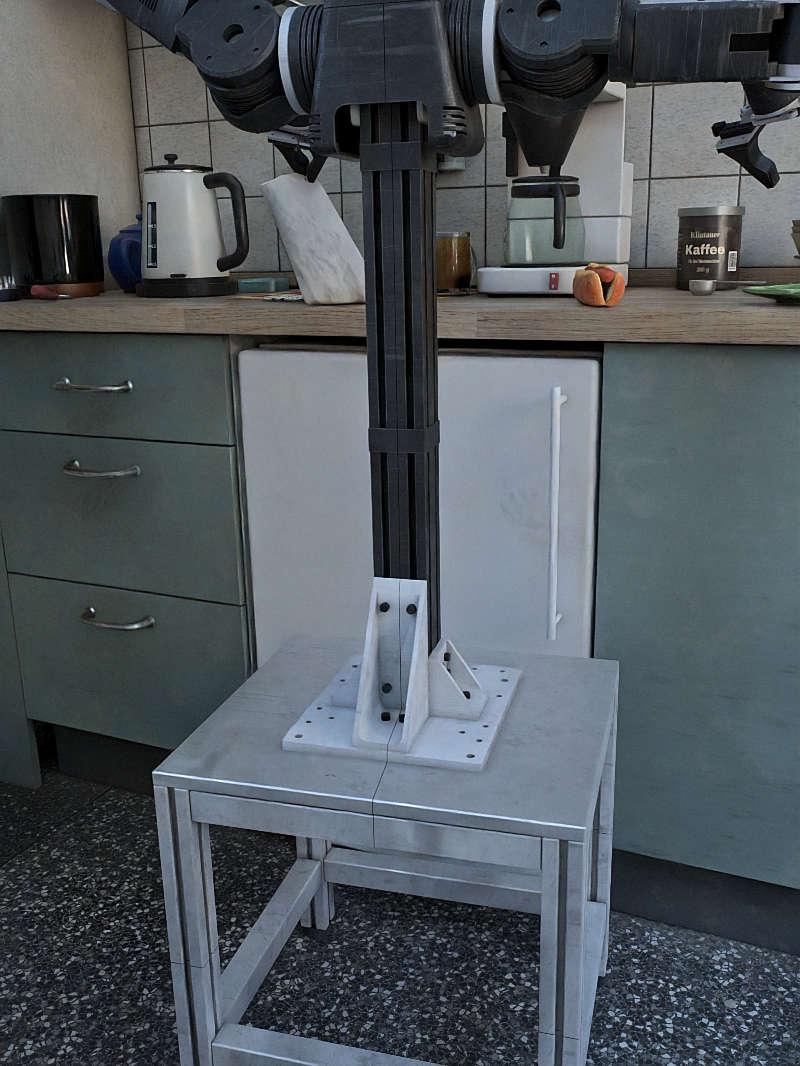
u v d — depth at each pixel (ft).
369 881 4.822
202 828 3.595
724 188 5.719
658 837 4.711
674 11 2.910
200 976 3.674
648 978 4.691
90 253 6.114
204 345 5.051
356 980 4.719
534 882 4.657
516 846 3.185
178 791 3.477
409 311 3.421
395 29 3.069
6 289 5.829
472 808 3.216
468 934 5.016
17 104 6.248
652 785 4.656
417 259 3.335
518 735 3.684
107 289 7.125
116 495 5.535
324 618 5.174
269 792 3.376
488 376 4.477
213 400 5.113
